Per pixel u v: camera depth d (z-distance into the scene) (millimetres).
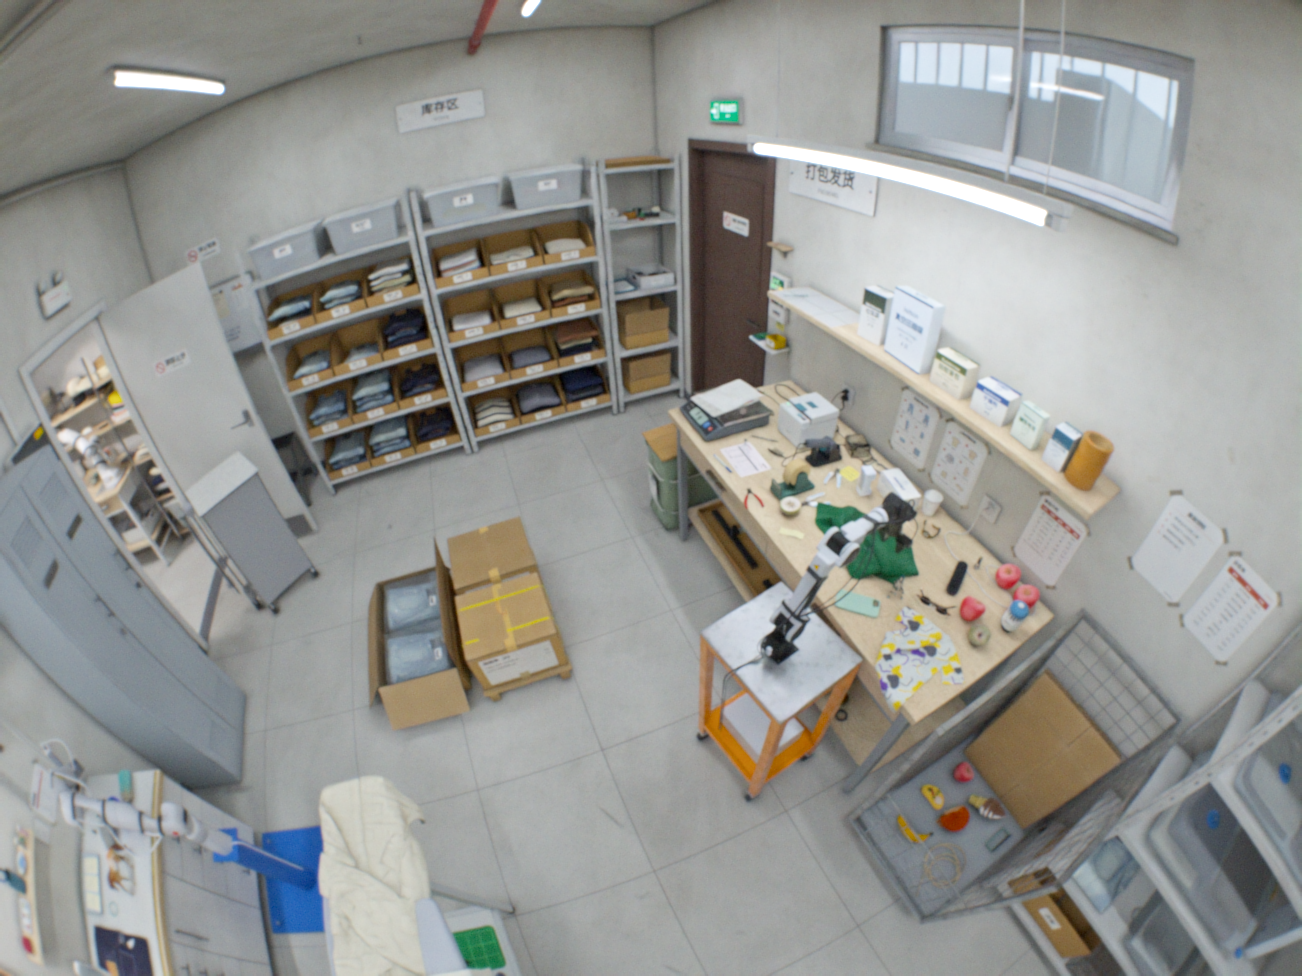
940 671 1389
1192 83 569
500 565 2470
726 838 1755
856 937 1370
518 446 3882
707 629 1576
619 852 1711
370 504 3372
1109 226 987
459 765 1976
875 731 1888
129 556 1731
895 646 1440
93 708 1054
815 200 2124
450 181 2983
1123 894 903
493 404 3891
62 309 1256
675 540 3092
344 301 2808
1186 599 997
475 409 3934
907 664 1419
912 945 1300
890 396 2100
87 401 2121
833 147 1257
